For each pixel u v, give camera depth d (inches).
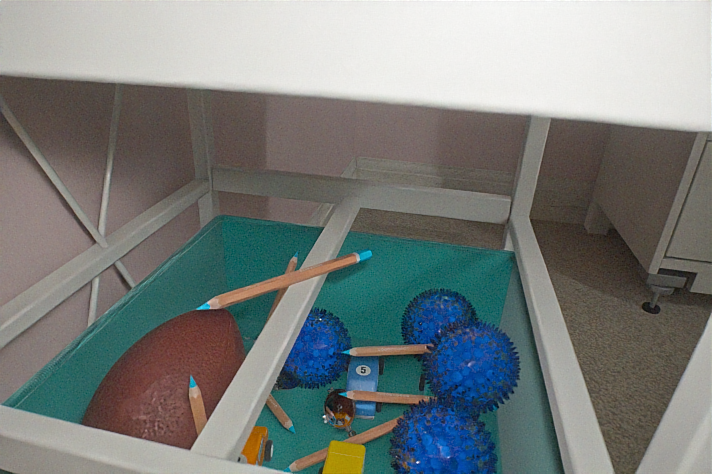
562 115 3.29
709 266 34.00
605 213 45.45
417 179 53.50
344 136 47.94
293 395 15.70
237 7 3.40
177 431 10.17
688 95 3.05
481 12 3.10
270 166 27.70
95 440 6.51
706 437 4.08
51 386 10.12
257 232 17.53
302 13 3.33
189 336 11.36
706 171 31.31
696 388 4.24
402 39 3.27
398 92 3.43
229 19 3.44
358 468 11.88
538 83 3.21
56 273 11.25
